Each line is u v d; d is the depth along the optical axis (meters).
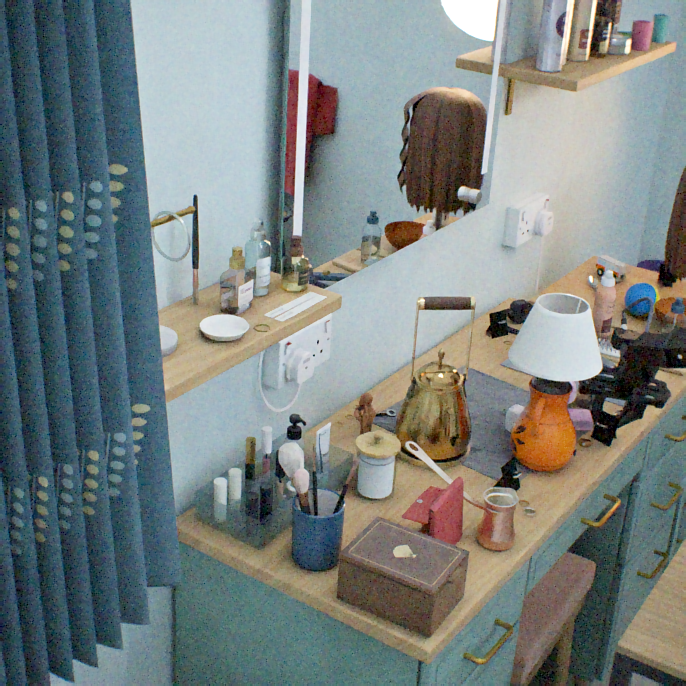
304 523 1.686
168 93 1.550
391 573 1.600
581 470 2.016
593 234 3.054
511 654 1.898
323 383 2.115
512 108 2.431
